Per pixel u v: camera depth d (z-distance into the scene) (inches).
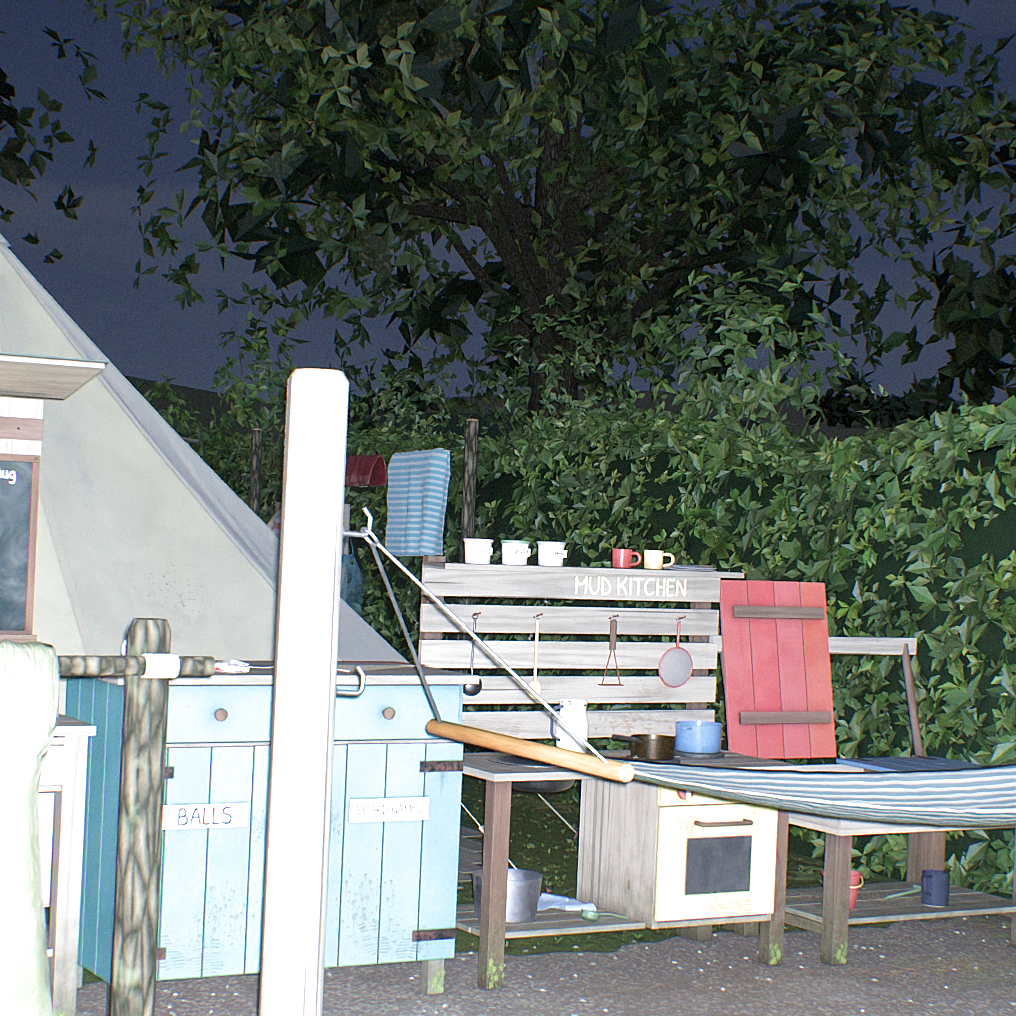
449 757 227.38
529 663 254.22
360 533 153.78
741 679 274.23
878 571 324.90
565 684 256.86
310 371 150.23
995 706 301.69
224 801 214.23
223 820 213.94
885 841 317.26
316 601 149.83
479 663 250.70
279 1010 149.54
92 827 215.77
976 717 304.59
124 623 276.46
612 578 260.06
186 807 211.89
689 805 244.35
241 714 215.10
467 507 426.54
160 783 146.18
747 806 248.41
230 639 287.57
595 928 239.24
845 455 330.73
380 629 477.74
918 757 287.13
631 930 269.48
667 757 246.80
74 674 141.51
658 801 242.48
